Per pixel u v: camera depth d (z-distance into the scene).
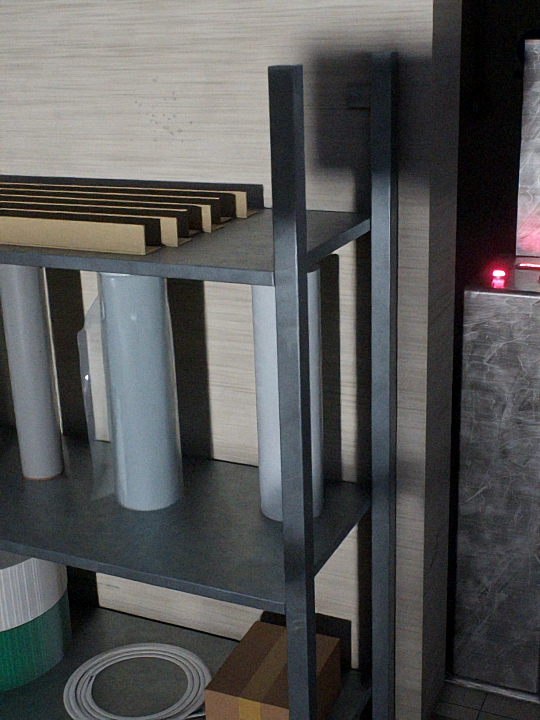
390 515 2.101
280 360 1.578
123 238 1.680
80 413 2.429
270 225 1.874
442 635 2.387
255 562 1.854
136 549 1.915
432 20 1.802
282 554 1.878
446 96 1.935
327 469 2.182
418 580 2.170
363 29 1.859
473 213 4.214
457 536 2.371
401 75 1.855
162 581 1.824
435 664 2.352
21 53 2.188
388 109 1.834
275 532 1.959
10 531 2.000
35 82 2.196
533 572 2.316
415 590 2.181
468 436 2.281
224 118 2.032
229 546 1.913
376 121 1.850
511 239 4.180
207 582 1.793
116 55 2.092
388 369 1.992
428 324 1.989
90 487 2.178
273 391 1.914
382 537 2.117
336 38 1.885
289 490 1.646
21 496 2.148
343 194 1.974
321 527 1.971
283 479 1.645
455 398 3.938
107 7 2.067
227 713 2.031
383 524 2.106
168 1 2.006
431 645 2.296
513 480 2.267
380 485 2.081
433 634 2.303
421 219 1.923
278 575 1.808
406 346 2.016
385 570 2.139
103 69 2.115
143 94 2.093
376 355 1.994
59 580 2.346
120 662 2.363
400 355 2.027
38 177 2.269
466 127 4.118
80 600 2.623
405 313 1.995
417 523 2.129
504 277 2.242
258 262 1.594
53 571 2.314
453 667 2.487
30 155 2.260
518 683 2.422
